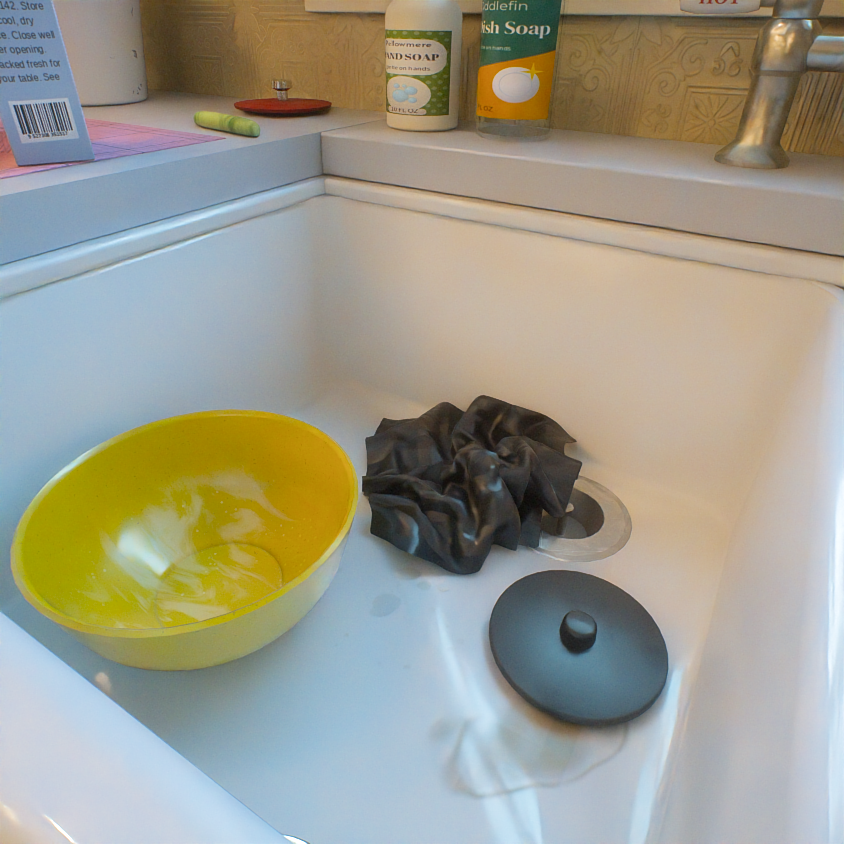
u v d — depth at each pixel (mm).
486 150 498
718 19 498
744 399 465
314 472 456
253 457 479
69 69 401
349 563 465
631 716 355
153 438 454
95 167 423
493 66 505
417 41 530
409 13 521
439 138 545
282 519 469
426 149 517
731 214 420
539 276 507
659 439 521
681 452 516
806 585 192
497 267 524
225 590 433
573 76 574
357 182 564
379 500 479
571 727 360
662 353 483
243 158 499
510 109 515
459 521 461
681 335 468
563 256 488
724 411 479
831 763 140
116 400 453
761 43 424
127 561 430
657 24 521
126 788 120
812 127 499
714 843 191
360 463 570
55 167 417
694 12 442
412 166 532
